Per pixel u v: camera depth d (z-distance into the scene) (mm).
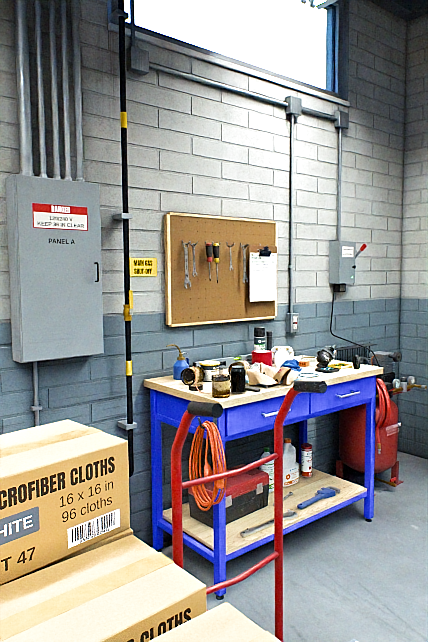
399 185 3974
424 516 3056
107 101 2410
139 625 799
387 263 3936
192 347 2816
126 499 1072
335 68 3487
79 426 1168
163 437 2732
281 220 3184
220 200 2875
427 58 3796
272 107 3082
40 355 2164
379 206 3825
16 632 771
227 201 2904
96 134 2385
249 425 2311
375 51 3679
